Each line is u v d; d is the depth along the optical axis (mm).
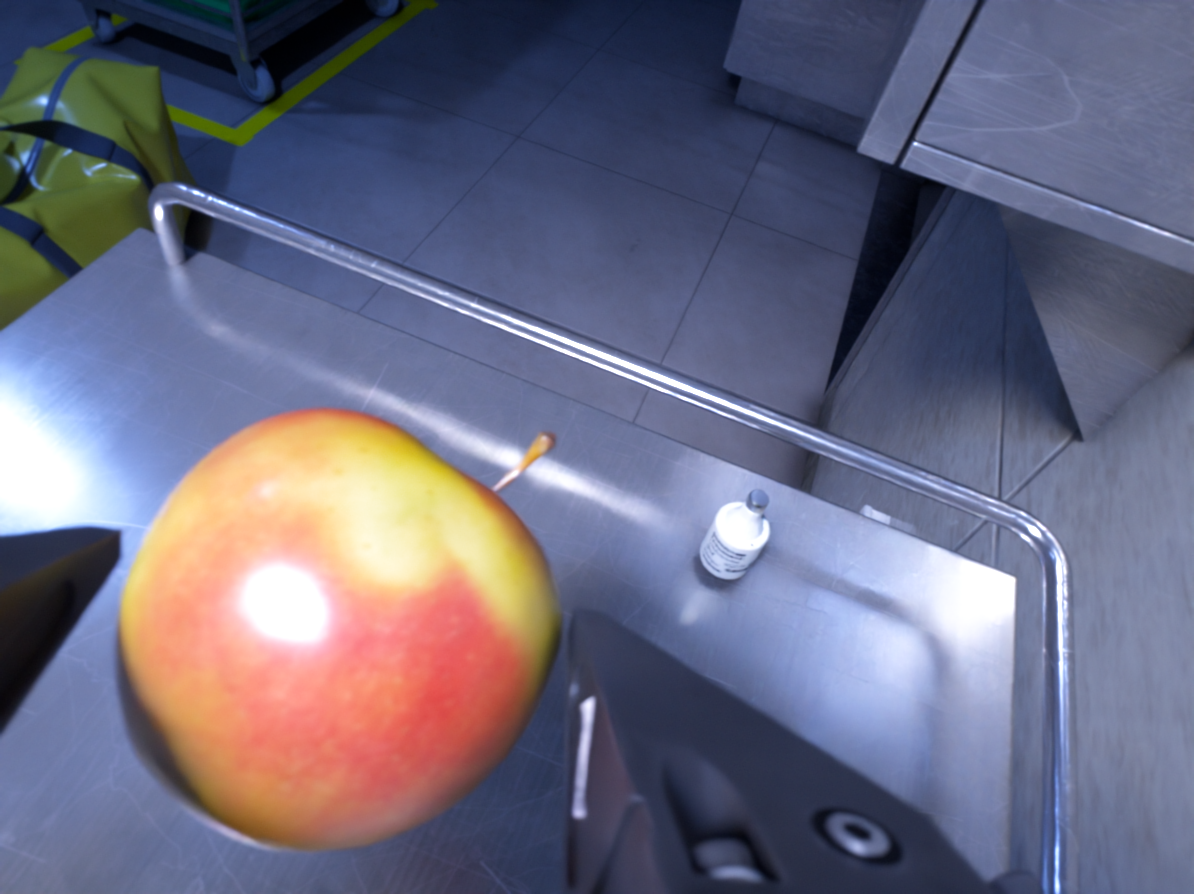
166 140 1404
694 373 1583
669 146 2098
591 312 1645
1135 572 375
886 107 316
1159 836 295
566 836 91
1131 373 425
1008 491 554
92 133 1262
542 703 272
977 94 301
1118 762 334
